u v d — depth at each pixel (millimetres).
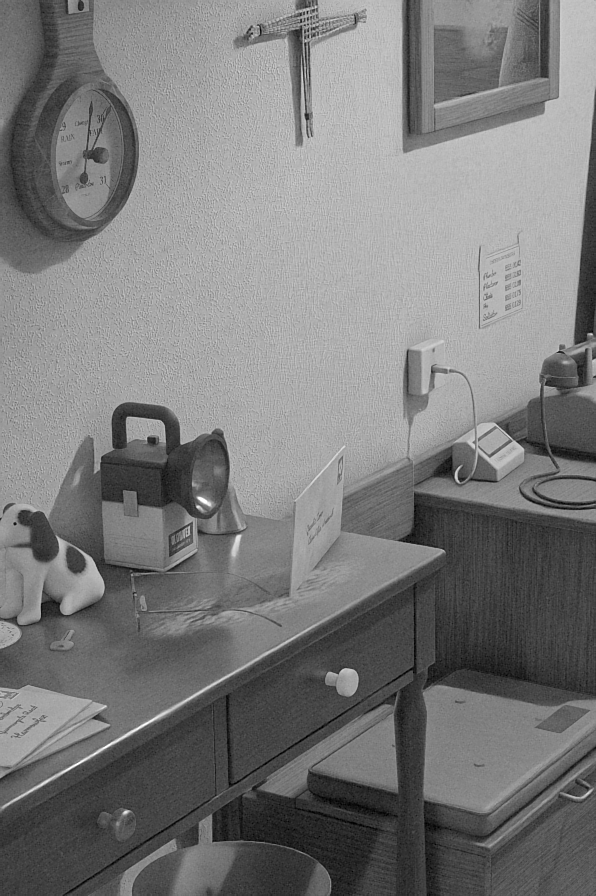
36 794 2005
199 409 2742
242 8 2705
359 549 2613
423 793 2787
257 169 2779
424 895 2713
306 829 2877
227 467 2566
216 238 2724
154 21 2561
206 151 2682
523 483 3172
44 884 2055
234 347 2789
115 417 2555
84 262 2511
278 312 2863
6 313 2409
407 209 3106
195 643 2335
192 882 2720
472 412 3352
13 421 2443
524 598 3122
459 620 3189
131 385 2617
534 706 3042
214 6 2656
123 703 2185
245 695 2303
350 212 2979
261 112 2770
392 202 3069
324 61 2876
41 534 2376
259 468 2875
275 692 2352
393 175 3062
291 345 2900
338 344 2999
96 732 2114
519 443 3382
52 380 2491
